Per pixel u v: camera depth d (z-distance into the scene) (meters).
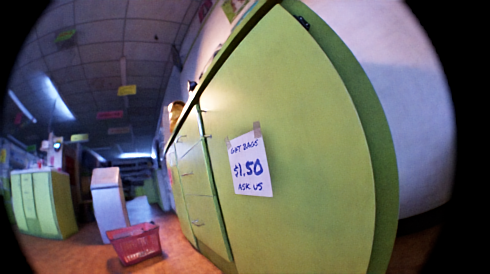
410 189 0.208
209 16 1.479
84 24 0.903
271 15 0.204
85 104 3.046
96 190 0.991
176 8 1.663
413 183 0.197
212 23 1.422
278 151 0.251
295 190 0.223
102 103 3.485
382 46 0.231
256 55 0.265
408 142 0.231
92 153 2.672
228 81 0.361
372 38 0.258
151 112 5.277
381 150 0.112
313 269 0.172
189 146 0.669
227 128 0.385
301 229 0.209
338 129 0.155
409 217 0.177
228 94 0.367
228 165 0.396
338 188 0.158
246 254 0.354
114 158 9.943
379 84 0.318
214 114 0.439
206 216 0.581
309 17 0.156
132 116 5.052
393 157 0.095
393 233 0.074
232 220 0.403
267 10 0.216
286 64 0.210
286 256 0.232
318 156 0.186
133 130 6.295
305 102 0.195
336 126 0.157
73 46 1.139
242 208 0.357
